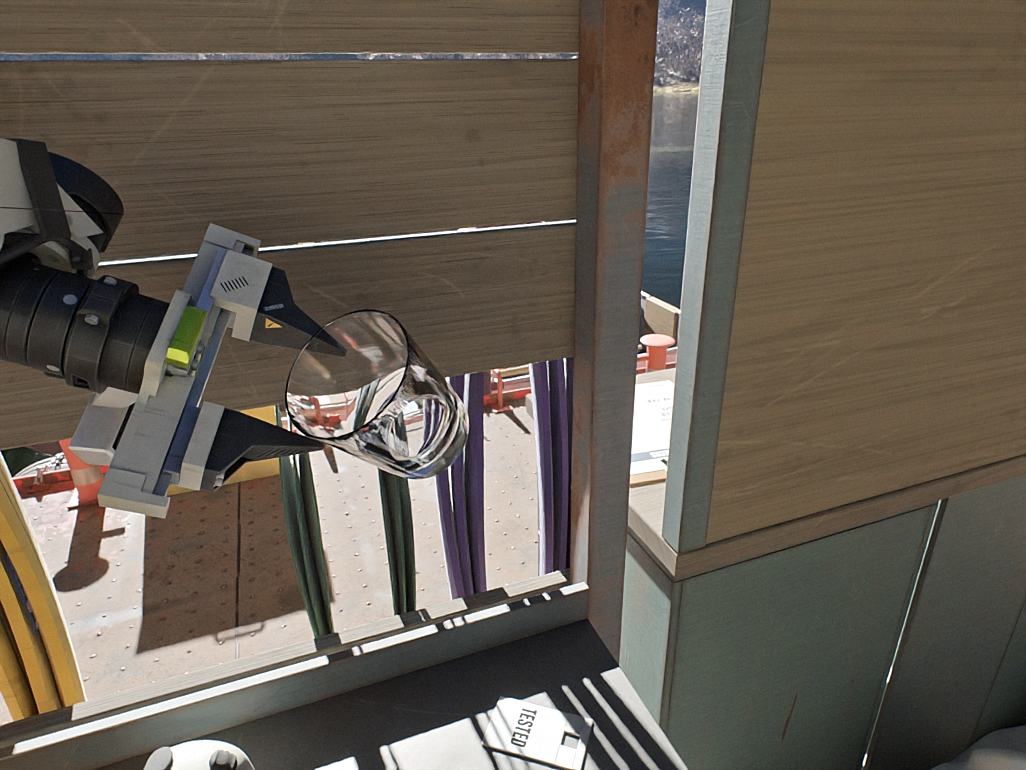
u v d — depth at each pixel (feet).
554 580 2.690
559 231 2.086
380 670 1.980
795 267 2.247
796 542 2.808
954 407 2.868
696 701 3.087
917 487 2.978
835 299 2.371
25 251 1.086
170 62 1.563
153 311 1.196
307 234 1.818
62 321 1.121
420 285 1.989
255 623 5.915
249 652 5.604
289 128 1.704
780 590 2.994
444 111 1.825
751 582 2.895
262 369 1.914
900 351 2.603
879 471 2.848
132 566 6.671
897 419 2.758
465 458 2.605
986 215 2.486
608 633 2.643
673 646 2.868
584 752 1.766
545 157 1.978
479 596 2.613
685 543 2.557
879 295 2.443
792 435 2.562
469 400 2.463
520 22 1.809
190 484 1.217
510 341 2.172
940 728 4.096
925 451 2.913
